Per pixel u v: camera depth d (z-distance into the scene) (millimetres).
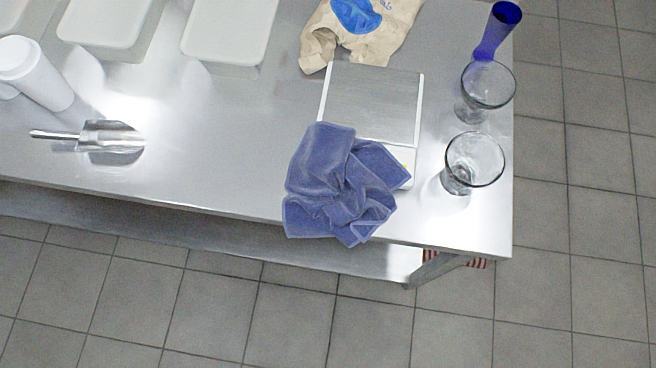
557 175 1727
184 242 1463
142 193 789
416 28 925
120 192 789
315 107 854
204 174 802
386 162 762
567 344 1497
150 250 1614
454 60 896
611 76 1901
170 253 1610
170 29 923
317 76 880
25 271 1582
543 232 1643
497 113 851
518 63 1921
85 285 1565
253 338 1504
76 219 1491
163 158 814
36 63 723
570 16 2022
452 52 903
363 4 898
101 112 849
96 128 824
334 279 1578
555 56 1937
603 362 1474
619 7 2046
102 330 1509
